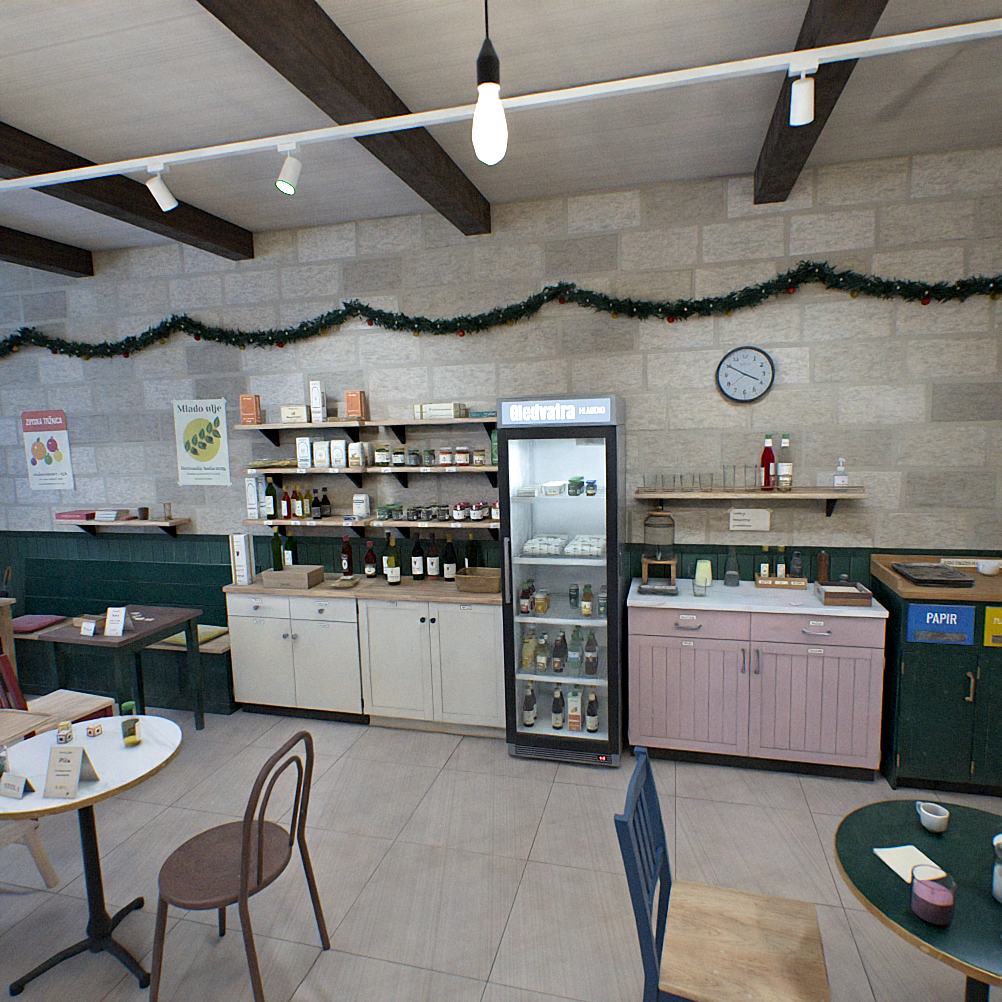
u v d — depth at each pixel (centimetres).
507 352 381.2
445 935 230.2
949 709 297.3
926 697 299.2
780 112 251.3
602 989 206.7
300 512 407.1
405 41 213.0
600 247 360.2
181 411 444.0
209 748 370.7
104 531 474.9
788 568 355.9
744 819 291.4
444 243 382.5
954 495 331.0
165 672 422.4
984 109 273.4
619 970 213.6
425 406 375.7
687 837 280.2
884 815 171.9
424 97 249.8
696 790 315.2
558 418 315.3
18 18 195.6
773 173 293.7
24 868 272.5
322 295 407.0
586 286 364.8
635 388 365.0
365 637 379.6
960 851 157.1
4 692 293.1
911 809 174.1
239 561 399.8
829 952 218.2
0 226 385.8
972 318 319.3
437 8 196.6
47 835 294.5
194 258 427.1
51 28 200.9
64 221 382.7
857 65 235.8
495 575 383.3
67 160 286.9
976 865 152.1
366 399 408.3
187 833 293.0
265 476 422.9
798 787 315.1
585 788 319.7
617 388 367.5
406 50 218.1
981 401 322.7
